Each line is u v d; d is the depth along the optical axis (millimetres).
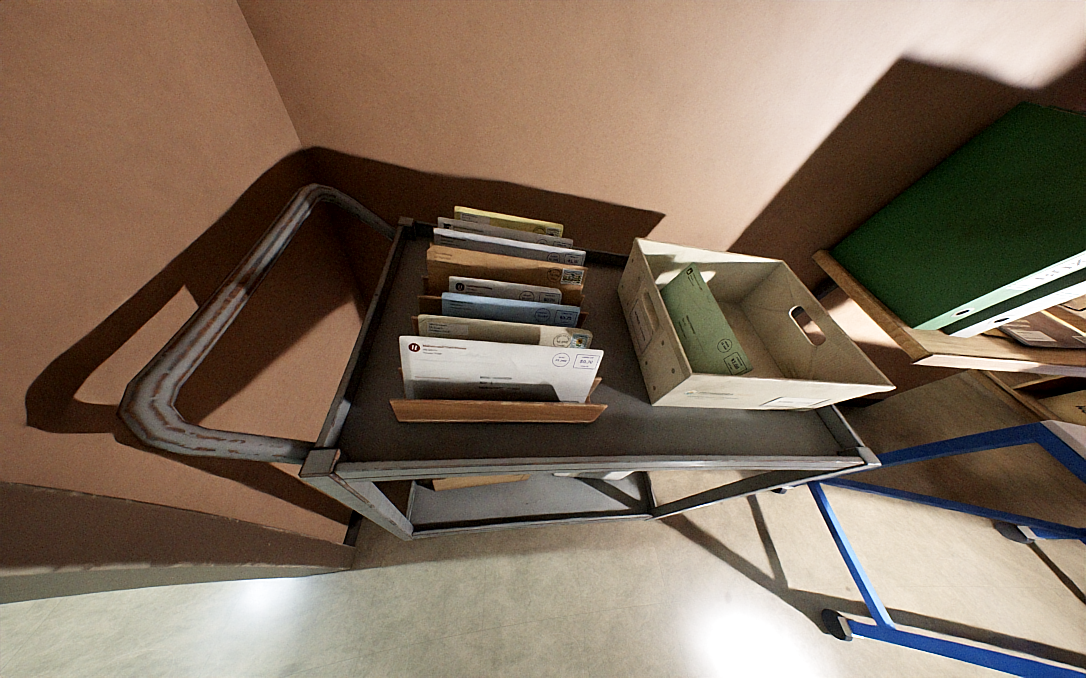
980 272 611
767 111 566
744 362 453
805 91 550
